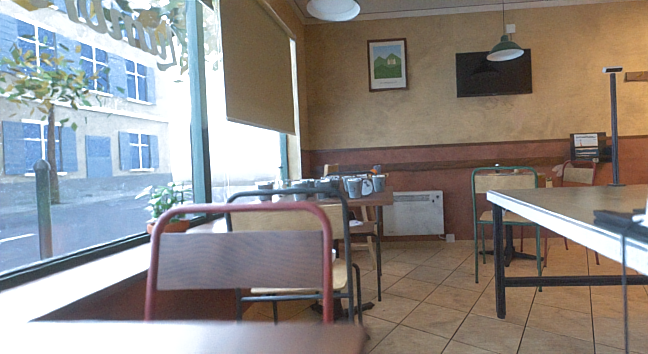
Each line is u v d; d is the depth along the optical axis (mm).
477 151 3079
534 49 3030
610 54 2985
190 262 702
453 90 3087
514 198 1389
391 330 1662
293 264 676
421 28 3097
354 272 2543
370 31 3130
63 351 314
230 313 1636
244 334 331
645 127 2976
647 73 2949
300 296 1123
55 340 336
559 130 3027
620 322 1643
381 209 3150
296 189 1051
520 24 3035
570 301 1896
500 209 1720
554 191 1573
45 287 809
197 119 1654
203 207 707
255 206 693
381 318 1792
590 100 3004
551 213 1030
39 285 825
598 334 1545
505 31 3045
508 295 2012
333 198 1507
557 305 1854
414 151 3119
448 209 3107
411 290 2151
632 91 2978
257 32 2164
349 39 3145
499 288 1727
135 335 339
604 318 1689
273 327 343
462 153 3089
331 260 664
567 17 3005
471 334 1592
